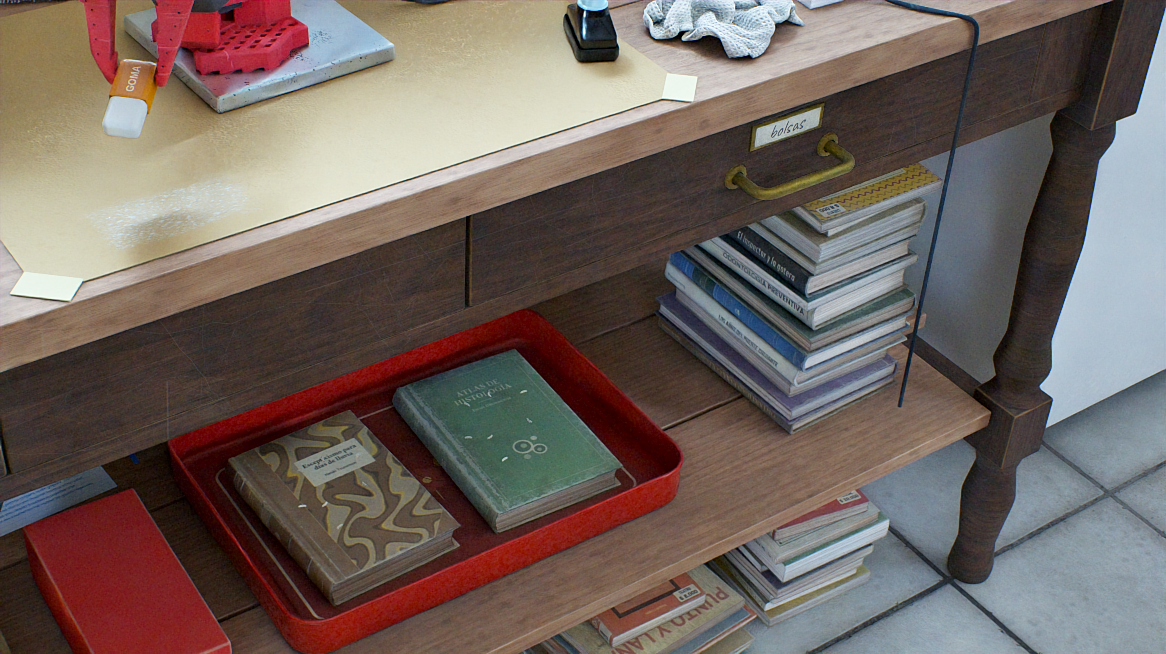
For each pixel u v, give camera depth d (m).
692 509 1.746
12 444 1.130
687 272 1.917
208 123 1.210
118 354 1.141
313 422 1.821
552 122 1.234
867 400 1.897
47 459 1.153
